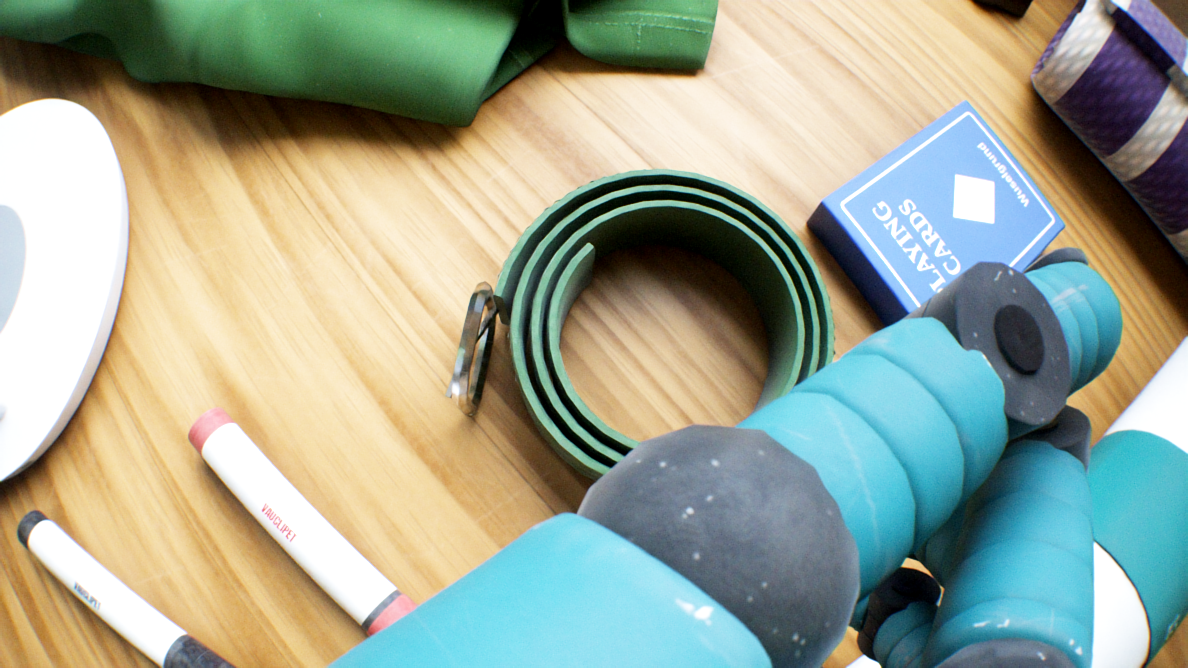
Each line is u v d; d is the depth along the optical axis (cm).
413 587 20.2
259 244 23.4
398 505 20.9
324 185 24.0
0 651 18.6
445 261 23.2
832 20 26.3
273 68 21.9
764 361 22.2
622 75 25.3
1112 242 23.6
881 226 21.5
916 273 21.0
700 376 22.1
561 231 20.0
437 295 22.8
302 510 19.5
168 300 22.8
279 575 20.2
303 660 19.4
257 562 20.3
